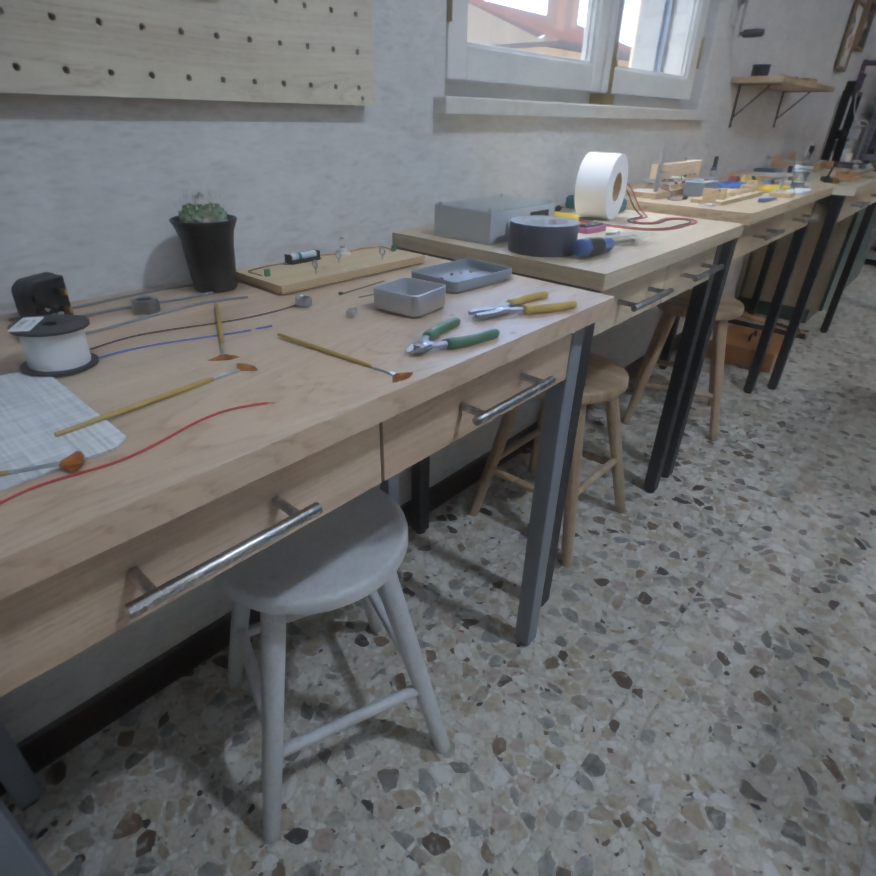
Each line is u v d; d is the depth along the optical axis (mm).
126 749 995
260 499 498
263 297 792
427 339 634
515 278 915
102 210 749
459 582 1368
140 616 448
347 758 990
